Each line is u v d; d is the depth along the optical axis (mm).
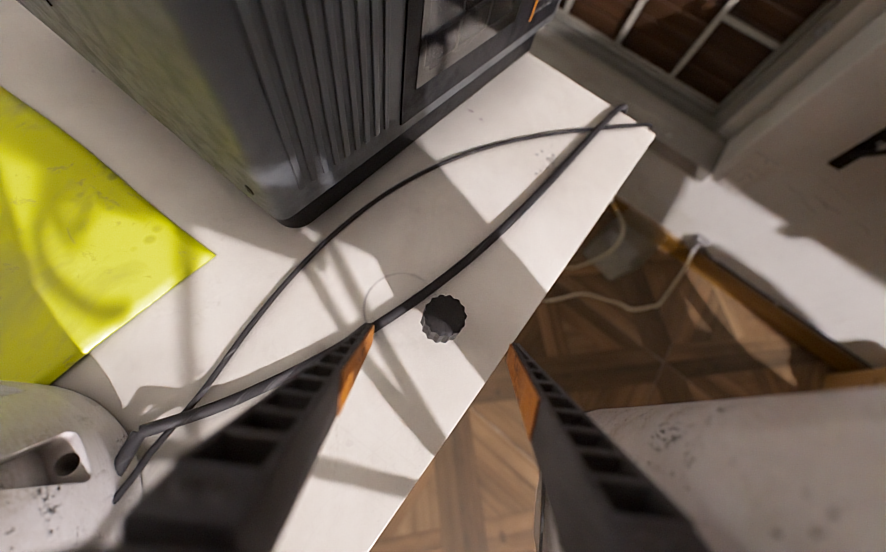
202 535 59
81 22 167
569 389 958
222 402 185
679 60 1032
